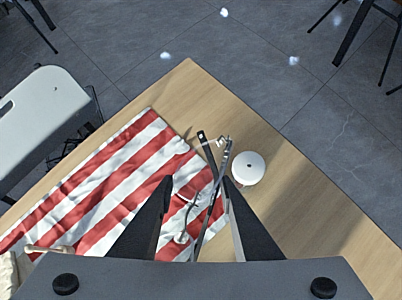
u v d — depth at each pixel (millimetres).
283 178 412
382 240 360
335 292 50
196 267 63
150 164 436
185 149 437
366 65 1362
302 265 62
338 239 369
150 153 443
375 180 1120
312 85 1332
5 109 1441
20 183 1251
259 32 1491
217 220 396
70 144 1081
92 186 430
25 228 409
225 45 1467
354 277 56
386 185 1106
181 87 488
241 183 355
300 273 59
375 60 1372
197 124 458
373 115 1243
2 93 1493
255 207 399
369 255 354
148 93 489
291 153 426
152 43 1515
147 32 1554
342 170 1154
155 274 60
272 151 430
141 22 1594
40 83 476
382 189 1101
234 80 1373
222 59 1431
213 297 53
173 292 54
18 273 380
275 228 385
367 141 1194
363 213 379
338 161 1171
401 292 328
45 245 397
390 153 1161
